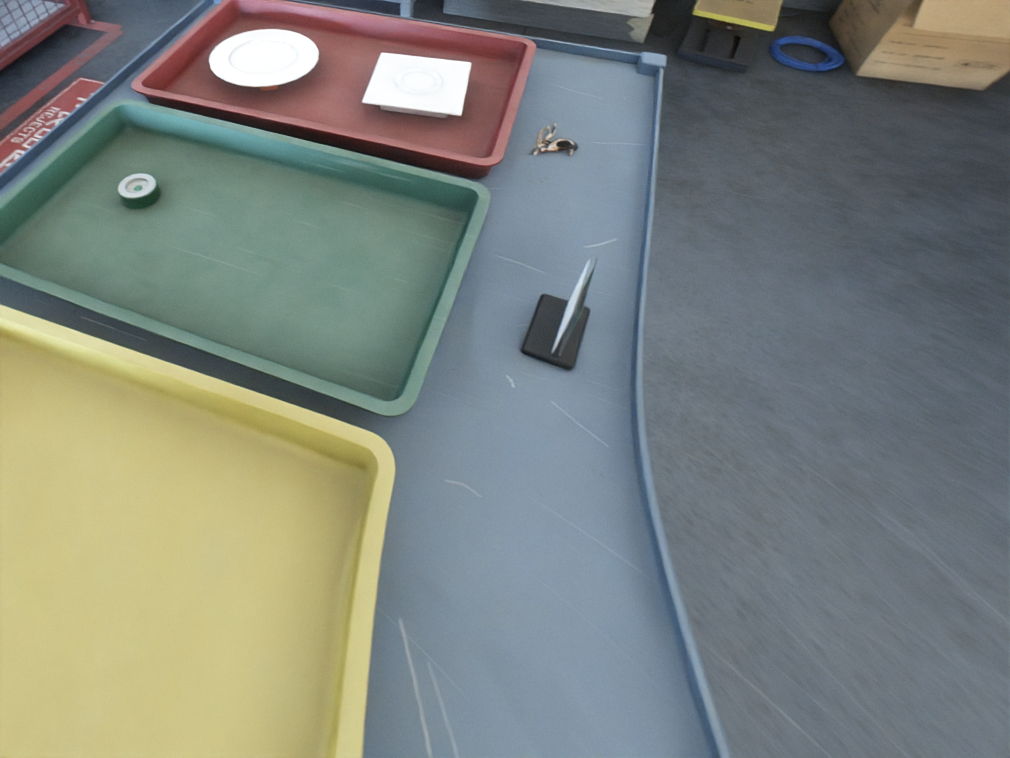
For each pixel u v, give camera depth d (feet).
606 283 1.755
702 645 3.279
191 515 1.360
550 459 1.417
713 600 3.347
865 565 3.488
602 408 1.491
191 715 1.239
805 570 3.443
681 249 4.672
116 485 1.403
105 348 1.515
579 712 1.244
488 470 1.402
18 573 1.345
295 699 1.236
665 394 3.855
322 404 1.514
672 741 1.243
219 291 1.768
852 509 3.594
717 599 3.351
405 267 1.812
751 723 3.208
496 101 2.382
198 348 1.509
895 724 3.272
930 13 5.483
